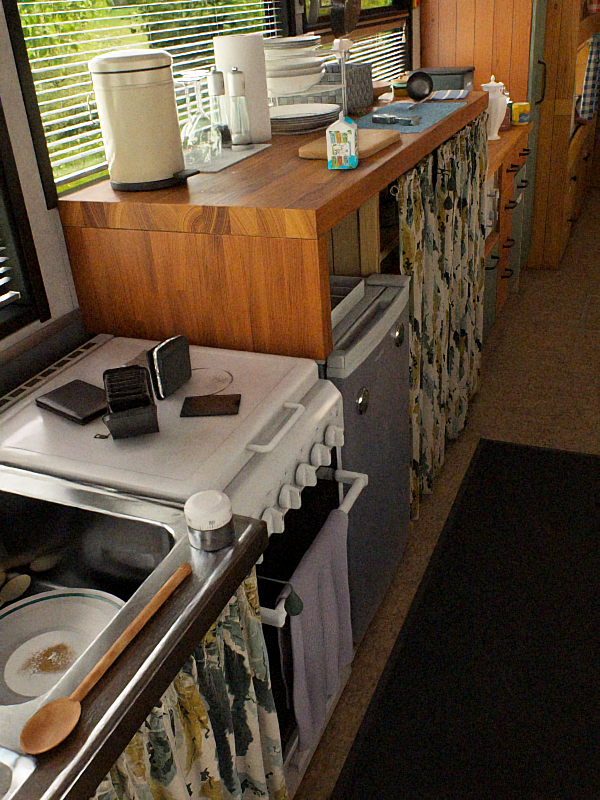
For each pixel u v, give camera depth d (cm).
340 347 164.6
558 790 163.4
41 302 161.2
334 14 246.9
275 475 129.4
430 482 255.2
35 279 158.7
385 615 213.4
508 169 343.3
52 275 163.6
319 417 145.4
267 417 133.4
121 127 156.9
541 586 218.4
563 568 224.3
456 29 376.4
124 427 125.2
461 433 295.8
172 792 91.4
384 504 197.6
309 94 234.4
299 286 148.0
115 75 152.2
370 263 199.4
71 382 147.0
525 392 321.1
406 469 217.1
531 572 223.8
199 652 96.2
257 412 133.9
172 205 150.8
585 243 489.4
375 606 203.5
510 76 376.5
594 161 597.1
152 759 89.8
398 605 216.5
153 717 86.9
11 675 103.8
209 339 162.4
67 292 168.7
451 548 235.7
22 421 137.5
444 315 246.0
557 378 330.1
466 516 249.2
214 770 99.5
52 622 111.5
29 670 104.4
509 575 223.3
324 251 146.0
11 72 145.9
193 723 94.8
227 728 103.4
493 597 215.9
